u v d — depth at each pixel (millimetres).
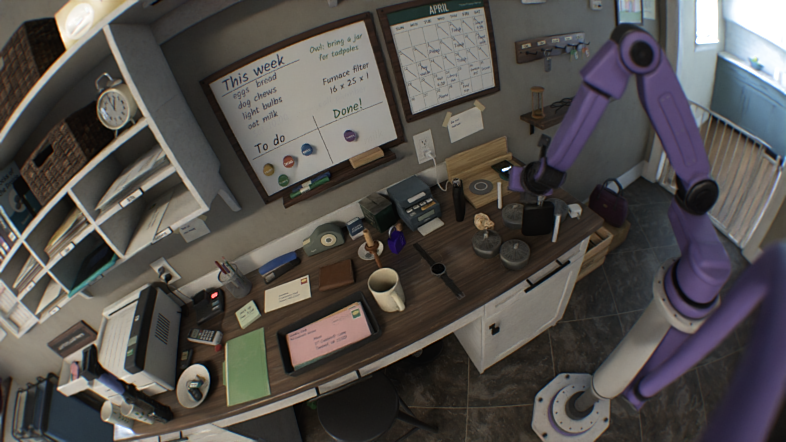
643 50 255
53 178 403
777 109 1018
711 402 672
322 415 893
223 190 807
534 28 905
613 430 860
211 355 804
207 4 530
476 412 1149
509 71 984
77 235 480
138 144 653
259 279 1007
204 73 646
